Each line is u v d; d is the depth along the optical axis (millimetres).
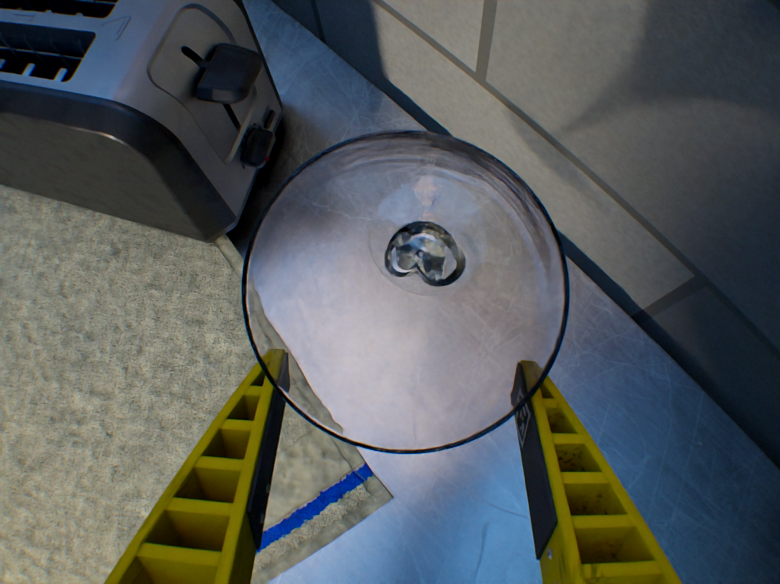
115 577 109
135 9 336
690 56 233
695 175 289
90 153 354
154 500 431
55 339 469
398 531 421
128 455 441
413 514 424
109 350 464
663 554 119
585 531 127
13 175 445
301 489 429
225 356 457
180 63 340
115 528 427
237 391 157
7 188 511
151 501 431
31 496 437
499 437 435
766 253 284
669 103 266
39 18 340
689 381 435
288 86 521
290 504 427
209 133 385
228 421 148
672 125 276
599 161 355
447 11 360
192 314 467
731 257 313
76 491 436
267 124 461
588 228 432
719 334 383
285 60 529
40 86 322
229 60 353
